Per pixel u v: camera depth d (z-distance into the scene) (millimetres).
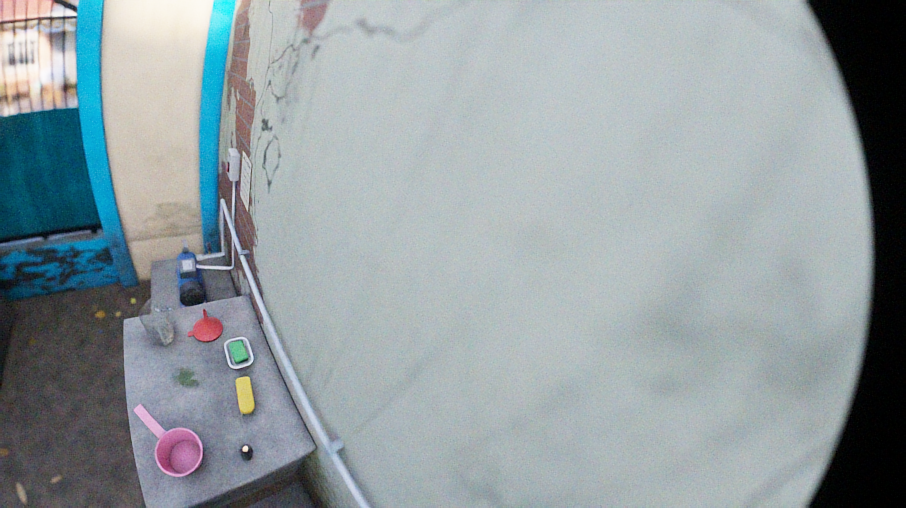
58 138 898
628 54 108
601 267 155
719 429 74
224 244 1467
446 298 277
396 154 305
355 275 414
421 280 303
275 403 802
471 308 253
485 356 245
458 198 248
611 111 130
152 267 1362
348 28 337
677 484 89
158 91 1069
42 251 1070
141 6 744
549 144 172
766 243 59
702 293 97
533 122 178
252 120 786
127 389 633
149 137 1186
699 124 84
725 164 76
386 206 333
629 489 122
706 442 80
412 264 311
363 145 352
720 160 78
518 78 178
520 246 205
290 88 523
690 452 89
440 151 255
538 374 200
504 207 212
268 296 869
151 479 476
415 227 299
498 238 221
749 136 58
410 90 271
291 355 763
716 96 70
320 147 448
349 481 499
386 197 331
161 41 916
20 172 814
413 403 342
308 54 443
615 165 137
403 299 332
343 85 369
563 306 180
